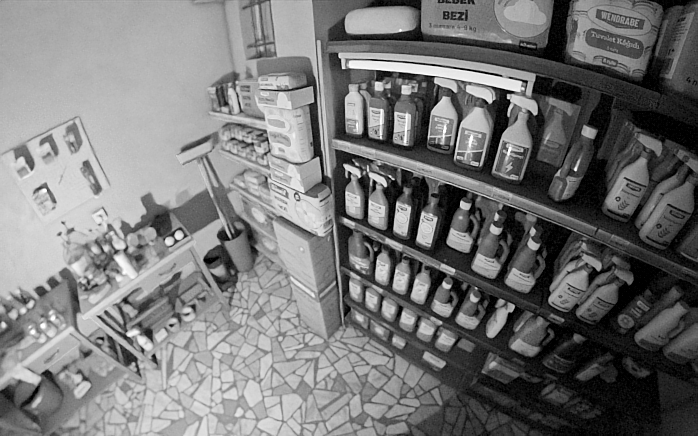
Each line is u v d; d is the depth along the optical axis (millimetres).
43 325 826
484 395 1280
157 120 1522
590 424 786
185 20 1361
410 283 1348
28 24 639
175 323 1725
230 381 1542
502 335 1056
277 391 1502
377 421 1323
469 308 1041
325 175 1147
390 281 1398
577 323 675
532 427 1066
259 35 1672
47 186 1018
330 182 1142
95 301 1096
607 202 545
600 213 564
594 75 380
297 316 2006
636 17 271
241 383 1535
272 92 873
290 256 1385
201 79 1662
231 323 1941
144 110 1419
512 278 828
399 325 1507
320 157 1107
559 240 895
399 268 1230
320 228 1148
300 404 1432
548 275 868
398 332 1489
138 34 1167
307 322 1871
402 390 1479
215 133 1942
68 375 1167
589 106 615
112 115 1253
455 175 766
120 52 1131
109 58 1092
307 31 799
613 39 332
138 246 1482
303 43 839
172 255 1447
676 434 550
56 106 941
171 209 1850
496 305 1178
